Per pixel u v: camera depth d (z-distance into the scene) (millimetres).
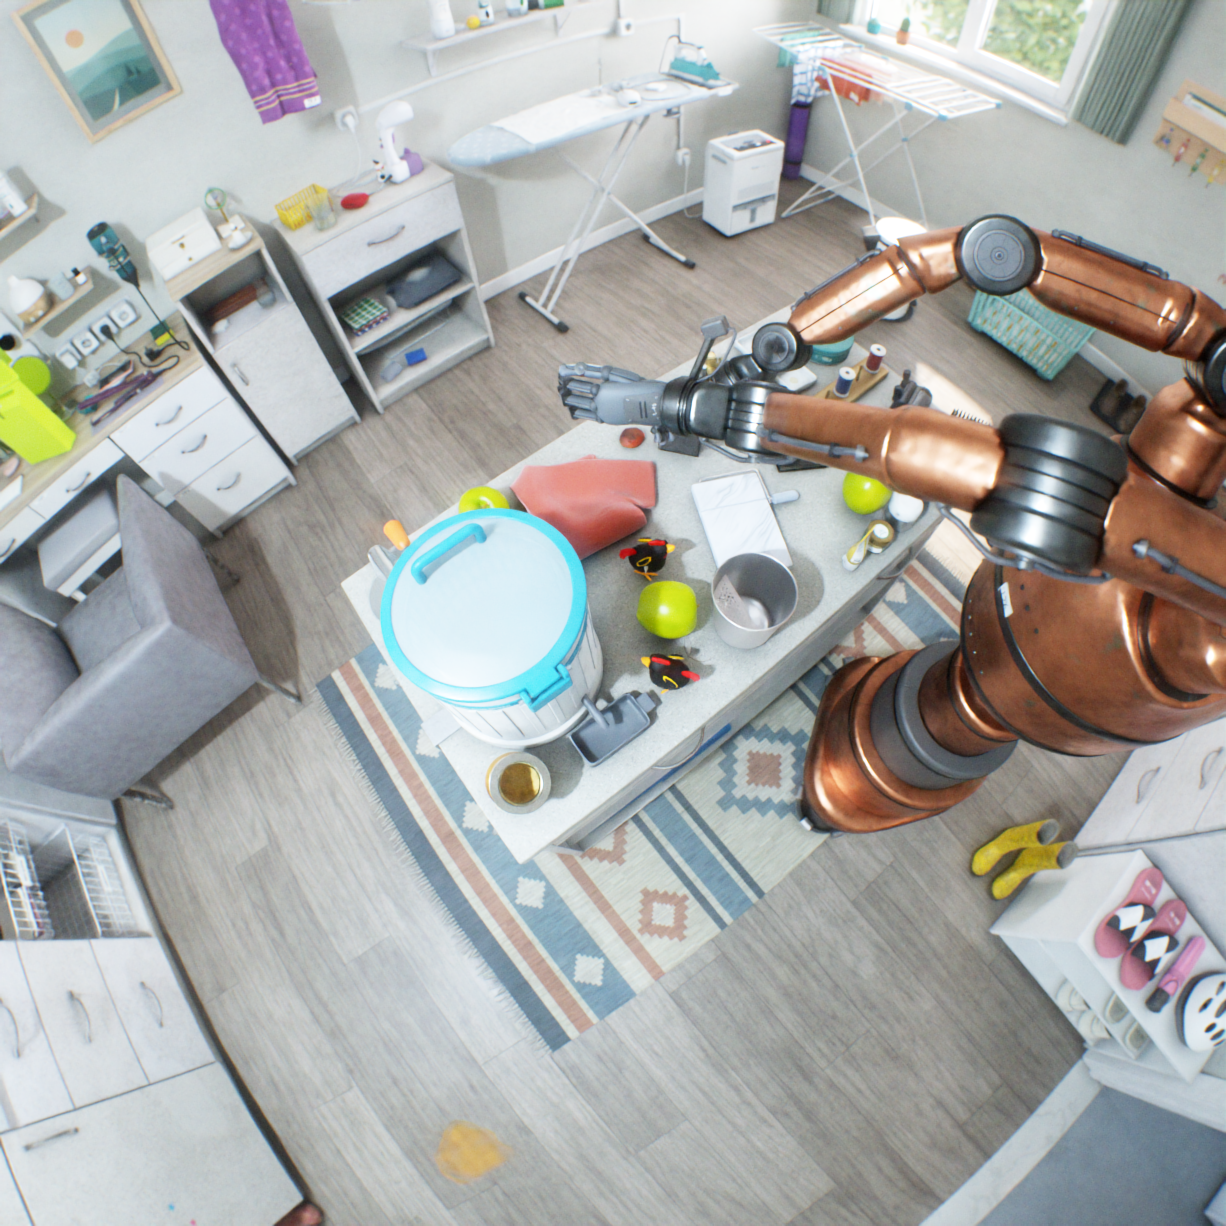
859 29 2176
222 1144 1126
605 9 1837
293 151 1669
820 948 1522
